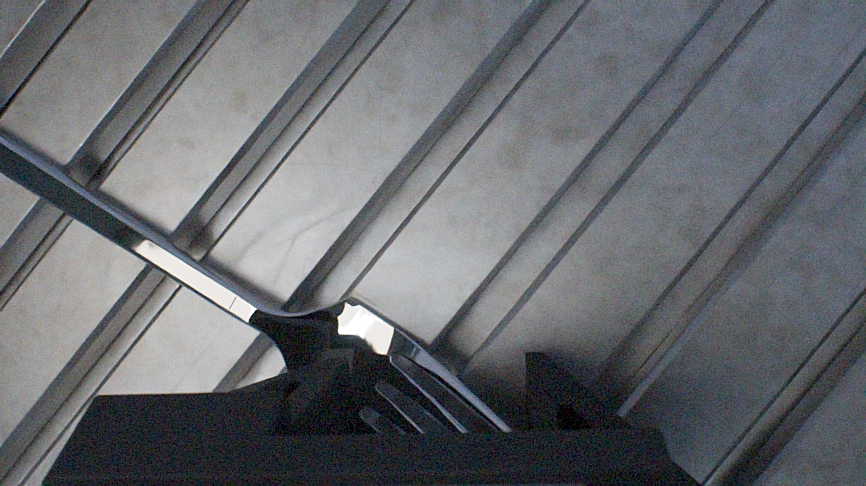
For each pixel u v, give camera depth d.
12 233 0.178
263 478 0.096
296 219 0.171
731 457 0.169
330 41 0.173
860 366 0.156
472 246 0.166
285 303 0.170
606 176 0.175
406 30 0.170
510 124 0.167
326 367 0.147
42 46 0.189
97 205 0.168
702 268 0.172
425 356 0.158
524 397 0.163
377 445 0.098
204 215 0.179
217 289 0.162
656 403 0.160
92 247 0.176
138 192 0.175
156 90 0.186
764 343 0.158
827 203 0.158
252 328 0.170
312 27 0.173
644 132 0.175
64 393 0.182
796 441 0.157
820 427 0.156
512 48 0.180
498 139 0.167
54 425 0.187
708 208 0.161
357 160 0.170
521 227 0.165
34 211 0.179
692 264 0.162
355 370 0.165
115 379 0.173
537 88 0.166
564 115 0.165
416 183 0.180
